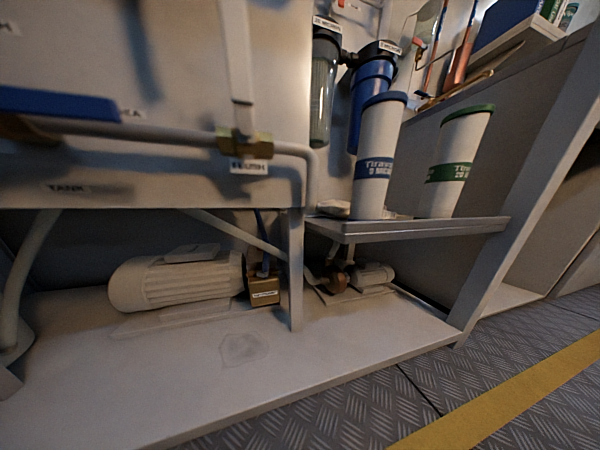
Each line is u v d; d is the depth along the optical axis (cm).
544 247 53.0
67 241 53.9
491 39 63.7
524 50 61.8
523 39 57.6
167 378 28.2
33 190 16.5
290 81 19.4
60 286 57.9
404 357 34.0
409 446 24.8
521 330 47.9
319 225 27.4
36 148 15.6
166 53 15.8
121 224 56.5
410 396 31.3
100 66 14.9
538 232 53.8
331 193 70.2
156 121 17.3
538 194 26.5
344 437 25.8
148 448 20.8
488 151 37.1
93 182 17.6
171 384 27.3
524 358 39.2
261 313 44.9
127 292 34.9
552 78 28.6
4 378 24.9
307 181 21.4
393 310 46.5
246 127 14.2
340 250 90.2
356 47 53.3
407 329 39.5
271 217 71.5
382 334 38.0
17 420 22.7
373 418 28.1
